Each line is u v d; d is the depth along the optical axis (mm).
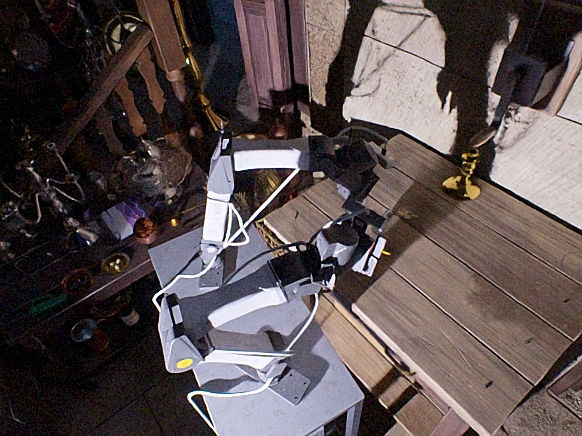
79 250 1631
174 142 2025
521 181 1307
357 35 1548
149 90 1806
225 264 1258
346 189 1071
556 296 1090
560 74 1025
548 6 970
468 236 1242
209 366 1048
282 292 710
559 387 1680
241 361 860
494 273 1150
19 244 1683
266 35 2021
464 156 1283
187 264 1270
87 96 1671
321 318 1777
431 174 1433
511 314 1066
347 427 1199
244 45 2128
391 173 1451
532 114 1166
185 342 679
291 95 2270
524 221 1264
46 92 3137
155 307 1924
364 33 1518
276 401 979
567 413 1680
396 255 1215
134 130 1867
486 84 1236
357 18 1503
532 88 1001
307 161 929
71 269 1576
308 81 2160
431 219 1297
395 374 1596
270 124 2437
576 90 1048
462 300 1102
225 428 948
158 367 1934
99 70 2334
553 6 963
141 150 1652
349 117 1846
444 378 971
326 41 1710
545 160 1207
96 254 1617
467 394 944
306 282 717
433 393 1106
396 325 1068
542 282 1121
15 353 1833
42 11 2308
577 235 1215
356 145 941
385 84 1559
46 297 1499
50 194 1485
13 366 1730
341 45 1651
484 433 900
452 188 1357
